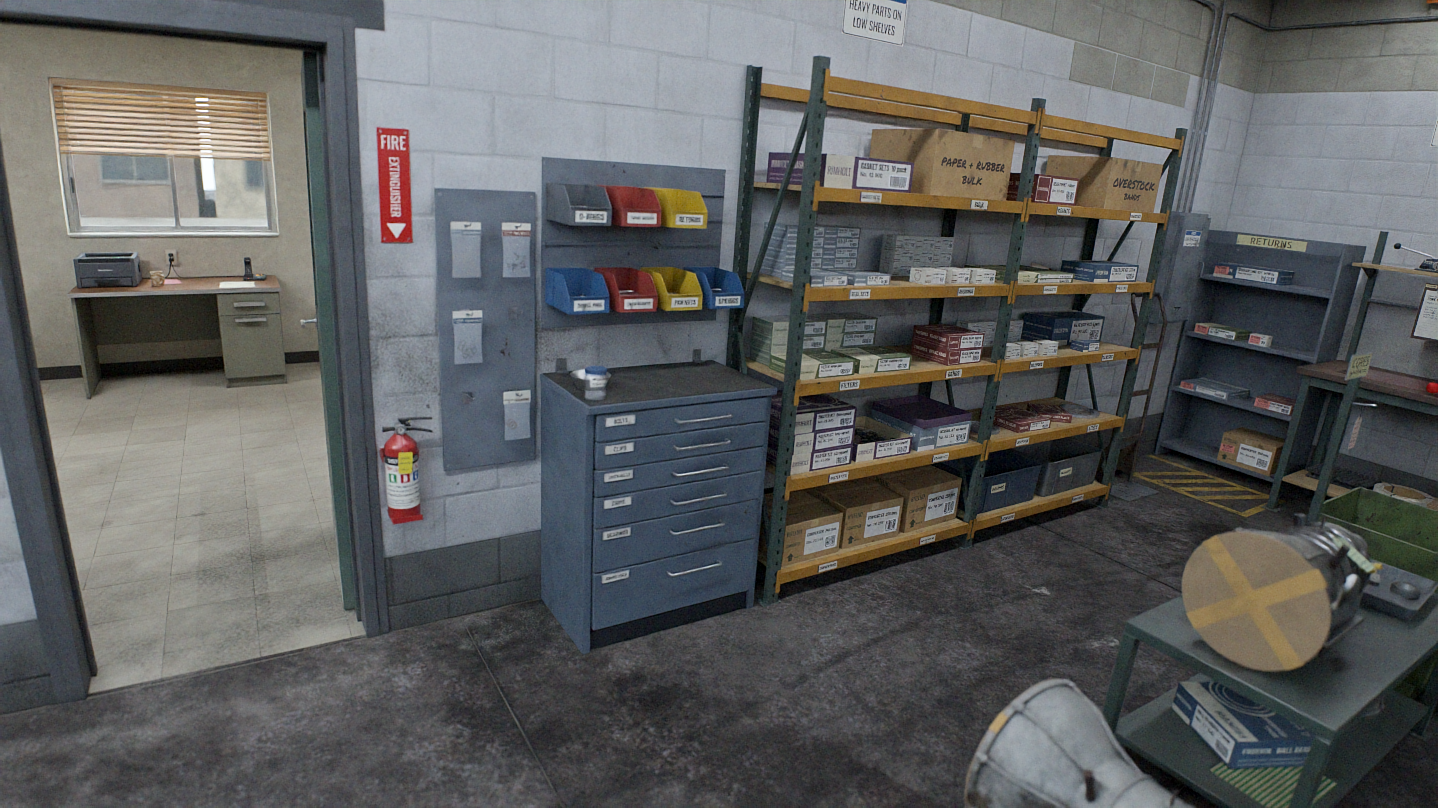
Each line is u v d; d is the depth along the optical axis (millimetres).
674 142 2953
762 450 2999
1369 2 4459
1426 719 2594
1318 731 1872
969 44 3601
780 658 2901
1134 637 2283
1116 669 2342
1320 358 4678
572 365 2987
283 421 5035
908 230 3723
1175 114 4637
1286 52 4879
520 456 2960
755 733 2493
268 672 2598
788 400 3005
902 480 3760
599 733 2444
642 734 2454
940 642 3069
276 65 5770
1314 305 4898
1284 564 1962
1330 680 2045
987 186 3331
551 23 2593
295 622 2893
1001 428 4013
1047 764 1783
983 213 3965
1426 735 2617
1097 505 4557
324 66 2354
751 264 3295
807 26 3117
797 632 3078
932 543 3936
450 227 2592
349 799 2105
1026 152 3369
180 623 2821
